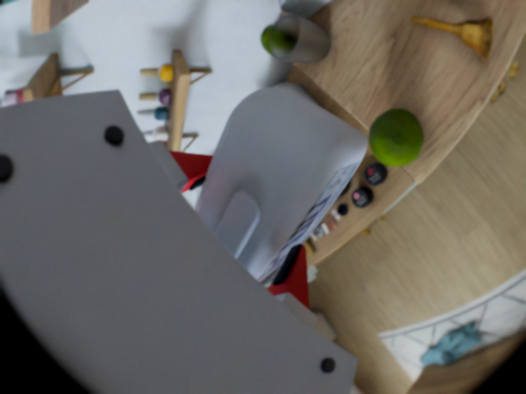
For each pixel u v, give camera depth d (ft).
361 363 3.818
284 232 0.248
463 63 0.591
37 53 0.650
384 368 3.151
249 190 0.258
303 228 0.379
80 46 0.861
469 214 2.378
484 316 1.637
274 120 0.249
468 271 2.220
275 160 0.235
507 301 1.352
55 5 0.342
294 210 0.232
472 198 2.356
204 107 1.800
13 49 0.478
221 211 0.287
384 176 1.214
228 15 1.323
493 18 0.428
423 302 2.830
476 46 0.462
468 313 1.950
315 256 1.833
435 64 0.693
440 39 0.649
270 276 0.452
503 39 0.420
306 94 1.720
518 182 1.694
